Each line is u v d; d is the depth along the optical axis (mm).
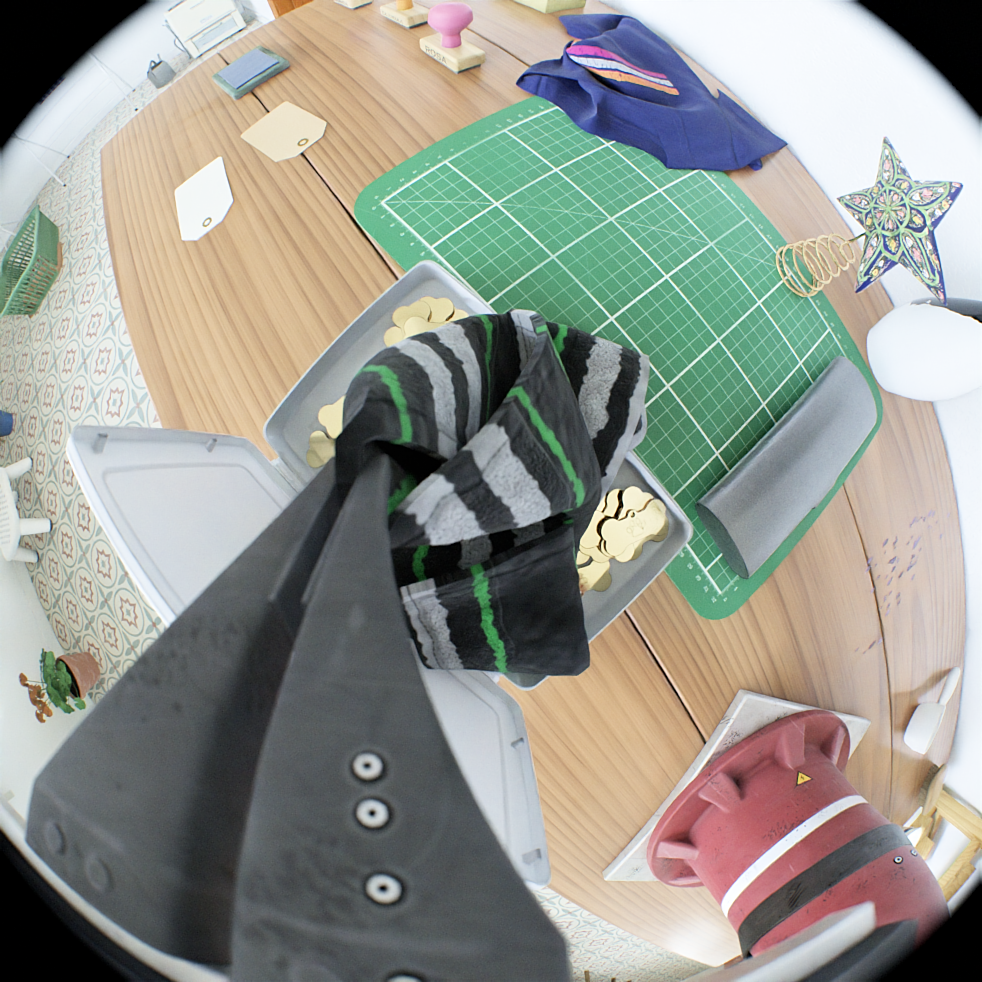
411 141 217
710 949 308
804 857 145
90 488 78
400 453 182
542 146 220
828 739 245
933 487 259
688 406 238
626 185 225
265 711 51
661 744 258
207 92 192
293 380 228
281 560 65
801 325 238
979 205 80
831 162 204
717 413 239
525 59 212
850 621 261
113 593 1060
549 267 228
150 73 630
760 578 249
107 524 79
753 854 179
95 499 78
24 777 448
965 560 277
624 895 275
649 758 259
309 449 227
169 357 220
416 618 172
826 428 214
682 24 182
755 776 235
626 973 1389
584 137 220
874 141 141
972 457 229
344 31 196
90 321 970
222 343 223
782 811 192
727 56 187
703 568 246
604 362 196
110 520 79
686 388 237
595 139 220
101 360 991
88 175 858
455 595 167
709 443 240
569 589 176
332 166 216
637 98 205
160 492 116
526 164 221
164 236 210
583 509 189
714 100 209
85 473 78
